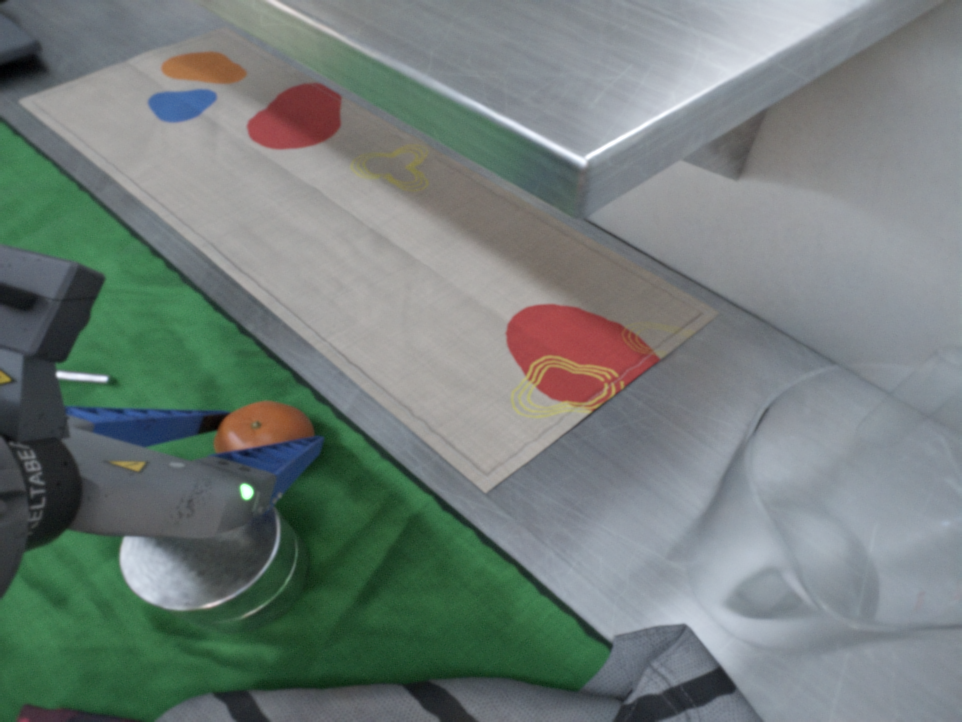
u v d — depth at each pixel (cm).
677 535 39.5
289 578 34.8
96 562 38.6
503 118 19.7
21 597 37.5
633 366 46.3
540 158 19.5
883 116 34.2
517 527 39.8
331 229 54.7
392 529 39.6
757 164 41.2
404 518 40.0
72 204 56.9
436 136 22.4
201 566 31.7
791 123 37.9
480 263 52.3
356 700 32.6
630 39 22.1
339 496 40.9
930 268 37.9
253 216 55.2
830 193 39.1
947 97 31.7
